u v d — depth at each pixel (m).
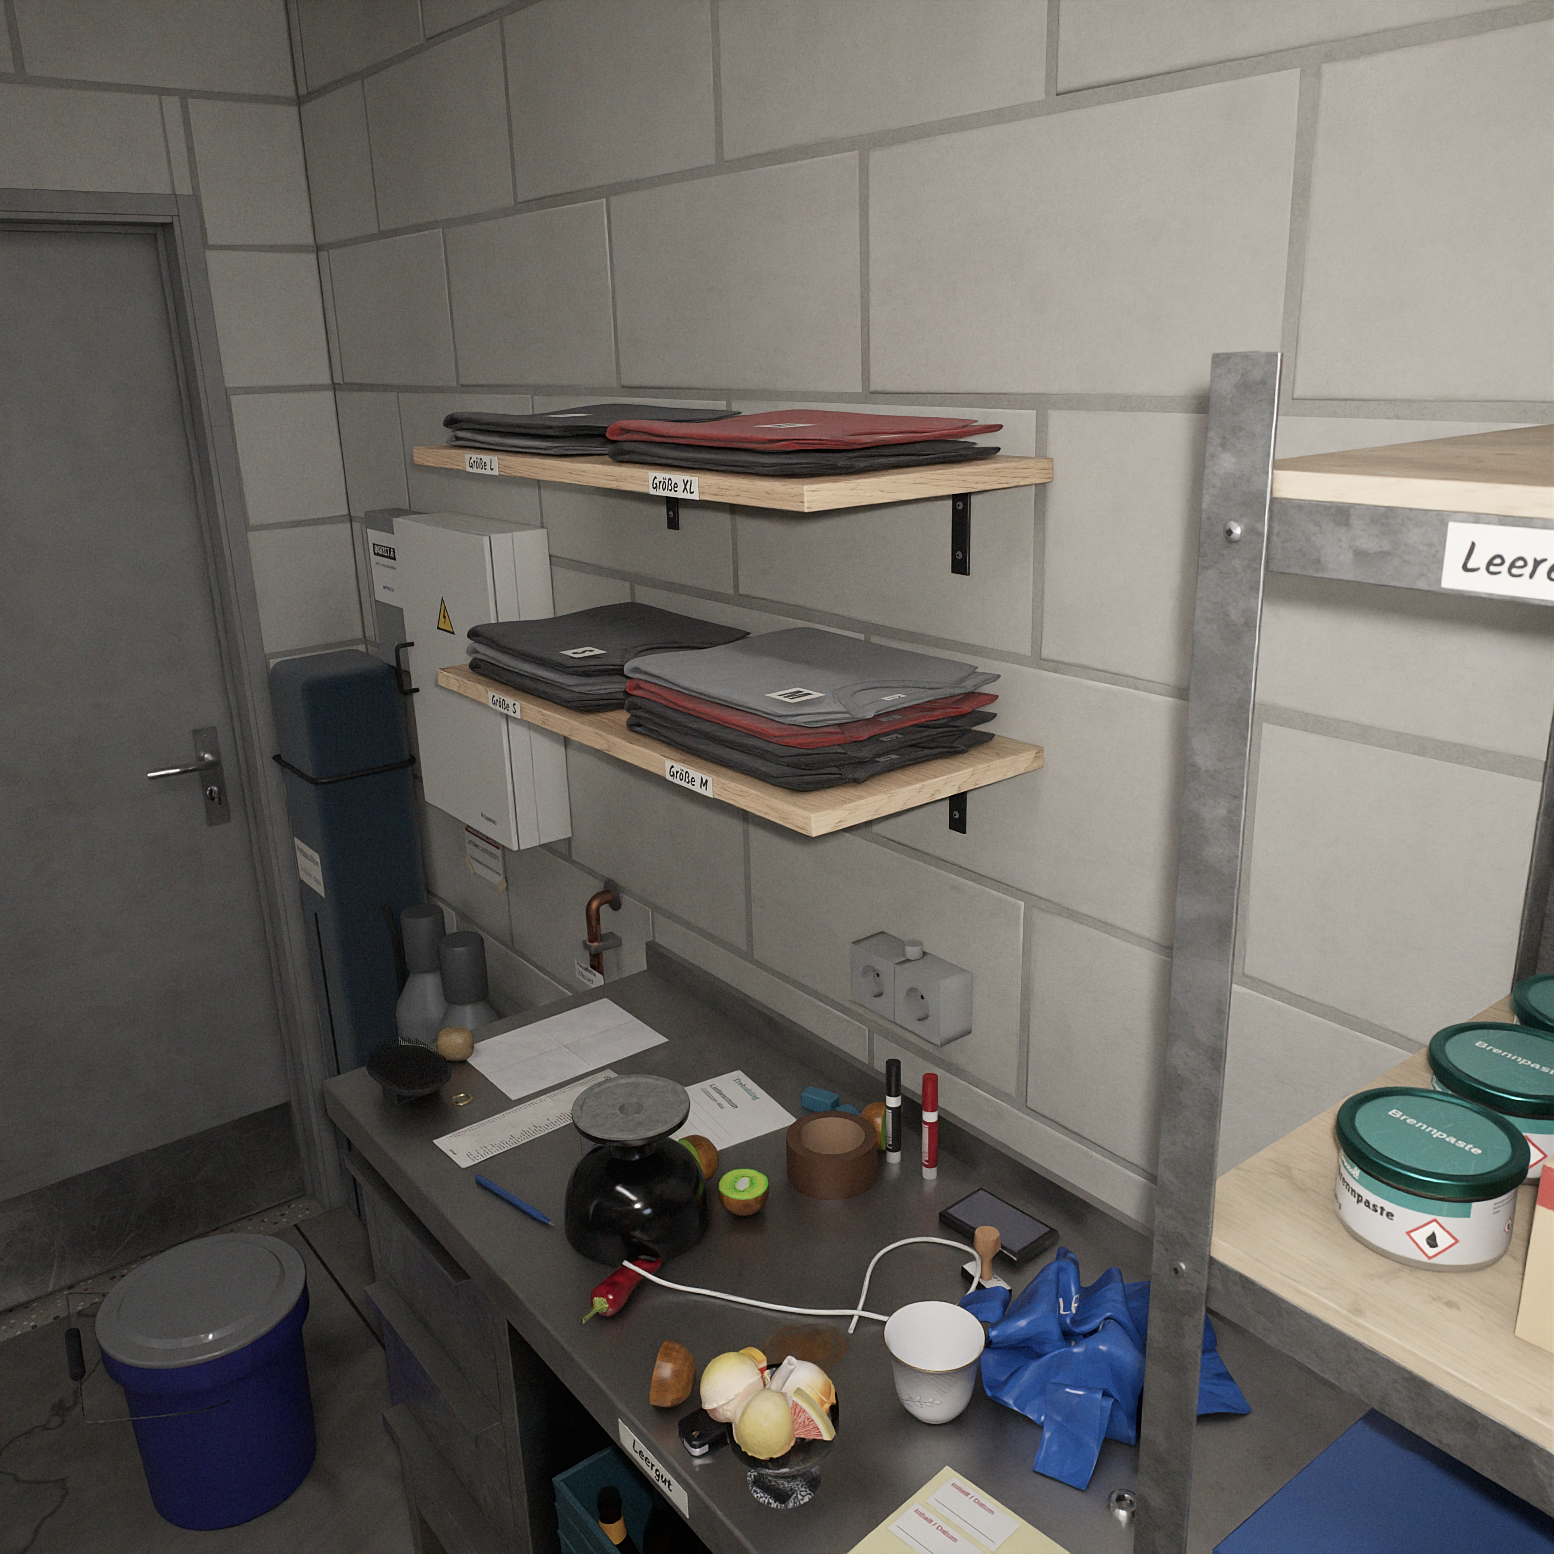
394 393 2.407
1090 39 1.139
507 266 1.994
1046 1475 1.137
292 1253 2.303
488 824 2.211
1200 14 1.057
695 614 1.798
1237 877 0.657
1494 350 0.939
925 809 1.513
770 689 1.305
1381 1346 0.653
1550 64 0.876
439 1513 1.896
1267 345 1.072
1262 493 0.603
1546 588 0.519
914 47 1.294
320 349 2.591
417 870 2.707
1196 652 0.648
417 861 2.703
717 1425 1.181
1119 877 1.309
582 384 1.898
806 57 1.412
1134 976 1.321
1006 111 1.226
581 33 1.722
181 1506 2.182
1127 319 1.169
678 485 1.227
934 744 1.332
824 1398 1.107
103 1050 2.722
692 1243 1.434
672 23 1.574
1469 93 0.918
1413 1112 0.733
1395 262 0.980
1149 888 1.283
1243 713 0.635
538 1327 1.346
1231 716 0.640
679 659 1.416
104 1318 2.160
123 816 2.644
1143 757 1.255
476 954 2.418
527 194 1.908
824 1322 1.322
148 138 2.337
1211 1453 1.154
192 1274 2.241
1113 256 1.167
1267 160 1.040
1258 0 1.018
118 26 2.273
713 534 1.726
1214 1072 0.693
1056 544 1.285
